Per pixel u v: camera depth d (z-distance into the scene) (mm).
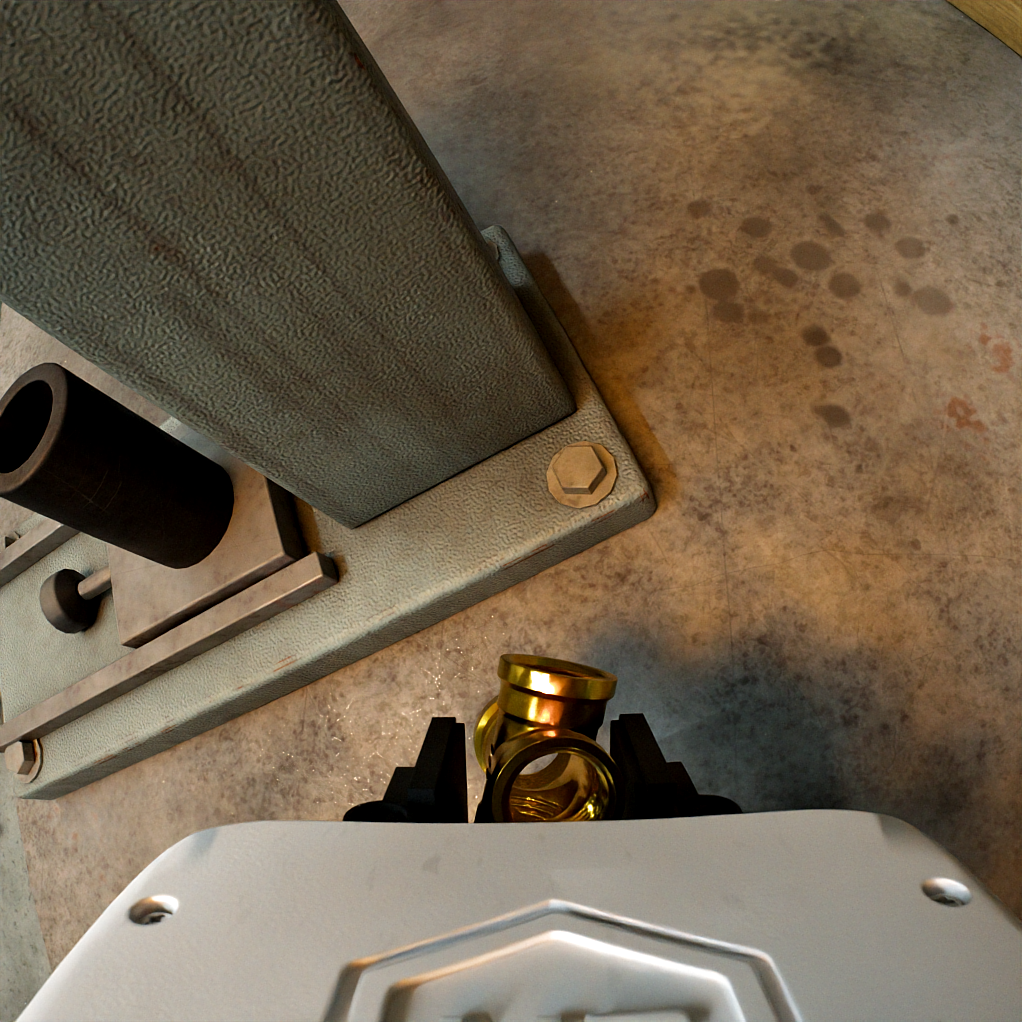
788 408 266
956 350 251
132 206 124
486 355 211
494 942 58
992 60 289
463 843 77
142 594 276
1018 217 259
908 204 278
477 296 187
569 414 260
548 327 278
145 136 113
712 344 285
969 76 290
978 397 243
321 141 130
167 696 277
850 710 224
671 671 248
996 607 218
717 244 300
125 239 130
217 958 55
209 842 76
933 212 273
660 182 321
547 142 353
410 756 267
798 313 278
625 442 255
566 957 57
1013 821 193
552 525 250
